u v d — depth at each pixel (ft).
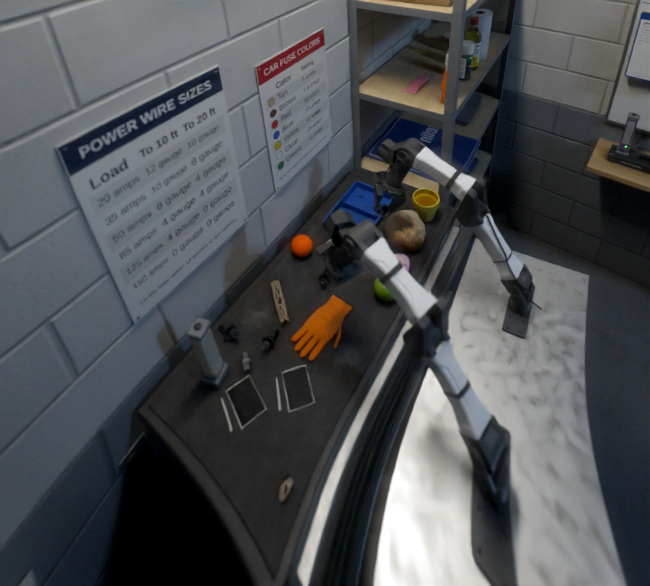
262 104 4.291
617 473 5.838
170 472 3.762
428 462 3.248
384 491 5.549
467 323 4.217
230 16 3.693
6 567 3.284
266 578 2.961
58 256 2.801
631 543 5.519
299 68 4.710
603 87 7.060
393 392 4.312
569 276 4.638
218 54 3.667
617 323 7.322
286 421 3.490
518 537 3.042
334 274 3.642
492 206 9.509
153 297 3.583
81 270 2.967
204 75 3.561
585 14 6.800
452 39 4.799
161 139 3.328
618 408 6.314
